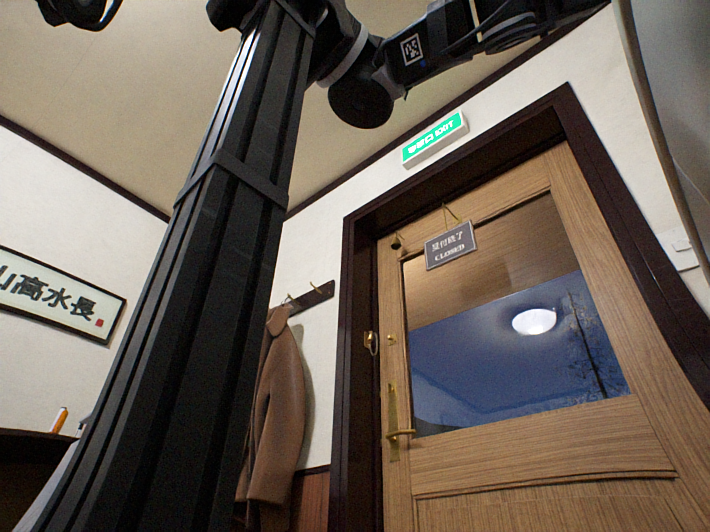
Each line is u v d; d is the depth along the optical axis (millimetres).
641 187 1196
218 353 231
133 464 180
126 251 2337
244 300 271
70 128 2158
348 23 540
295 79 443
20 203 2030
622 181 1229
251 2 519
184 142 2202
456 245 1585
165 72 1914
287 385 1652
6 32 1848
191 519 187
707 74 229
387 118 642
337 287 1897
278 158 363
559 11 516
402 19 1720
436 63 535
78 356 1951
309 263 2157
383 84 597
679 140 333
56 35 1827
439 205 1951
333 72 589
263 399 1578
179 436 198
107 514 168
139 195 2499
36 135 2197
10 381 1749
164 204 2551
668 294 1012
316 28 551
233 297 255
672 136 348
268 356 1694
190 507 189
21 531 208
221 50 1832
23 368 1790
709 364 909
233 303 253
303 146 2202
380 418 1591
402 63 566
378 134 2137
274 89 392
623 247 1137
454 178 1842
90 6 382
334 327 1773
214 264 264
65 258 2075
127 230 2391
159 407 206
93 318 2050
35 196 2090
